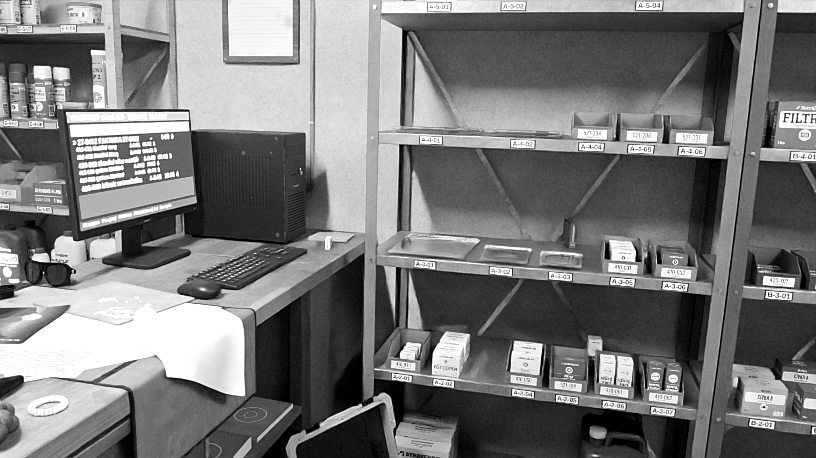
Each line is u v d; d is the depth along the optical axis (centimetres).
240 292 152.5
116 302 140.1
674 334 208.9
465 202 218.9
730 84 192.1
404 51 213.9
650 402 175.3
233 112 234.9
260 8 224.4
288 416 178.6
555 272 174.4
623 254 172.3
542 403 224.3
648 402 175.3
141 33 216.1
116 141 167.1
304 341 183.6
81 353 112.3
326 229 233.6
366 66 219.4
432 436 204.2
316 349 192.1
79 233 154.5
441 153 218.1
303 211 216.5
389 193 225.2
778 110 155.3
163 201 187.0
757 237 197.5
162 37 227.4
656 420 215.3
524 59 206.0
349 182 228.2
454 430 211.7
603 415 202.2
